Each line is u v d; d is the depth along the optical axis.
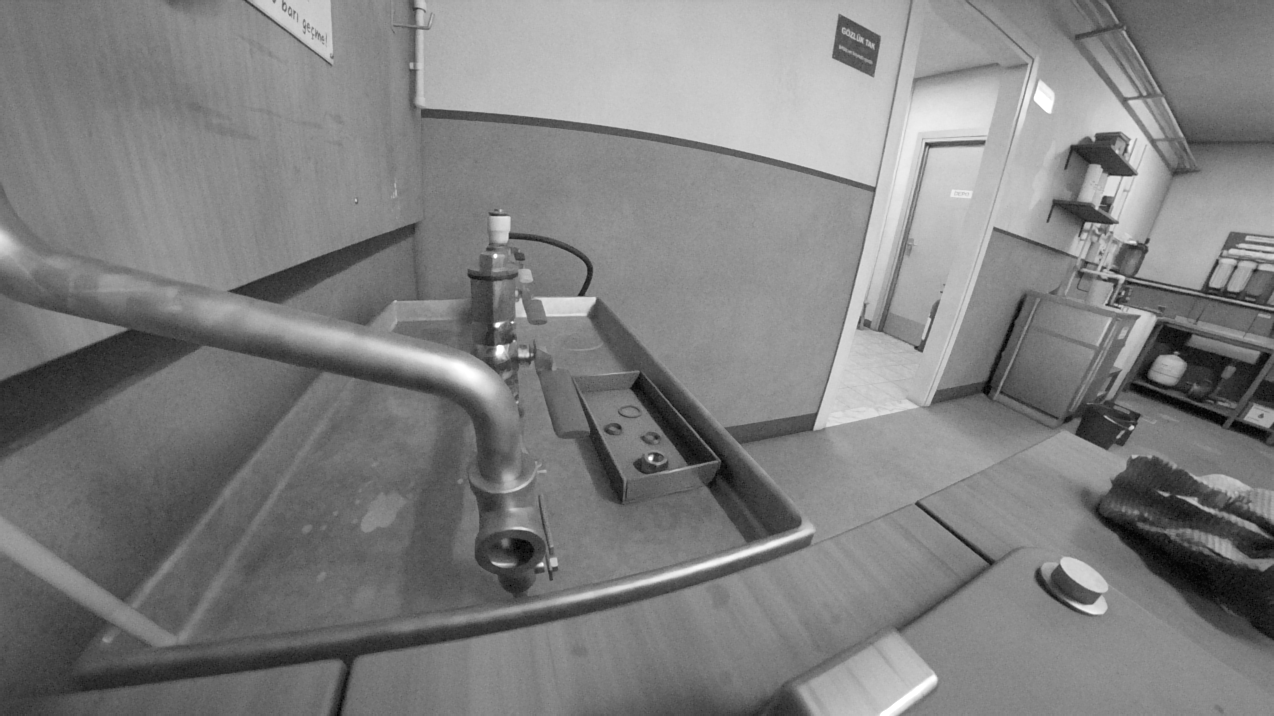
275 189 0.278
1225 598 0.094
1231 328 2.625
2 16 0.084
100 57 0.121
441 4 0.768
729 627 0.094
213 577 0.183
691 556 0.272
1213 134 2.479
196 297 0.099
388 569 0.223
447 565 0.236
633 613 0.096
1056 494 0.153
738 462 0.334
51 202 0.109
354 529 0.246
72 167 0.116
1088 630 0.080
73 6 0.106
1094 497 0.151
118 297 0.087
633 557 0.266
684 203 1.221
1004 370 2.458
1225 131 2.367
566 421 0.161
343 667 0.071
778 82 1.153
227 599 0.178
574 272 1.186
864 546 0.123
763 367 1.632
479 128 0.924
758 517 0.307
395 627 0.157
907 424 2.083
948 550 0.121
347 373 0.126
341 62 0.381
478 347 0.205
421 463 0.327
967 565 0.114
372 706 0.064
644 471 0.352
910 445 1.864
